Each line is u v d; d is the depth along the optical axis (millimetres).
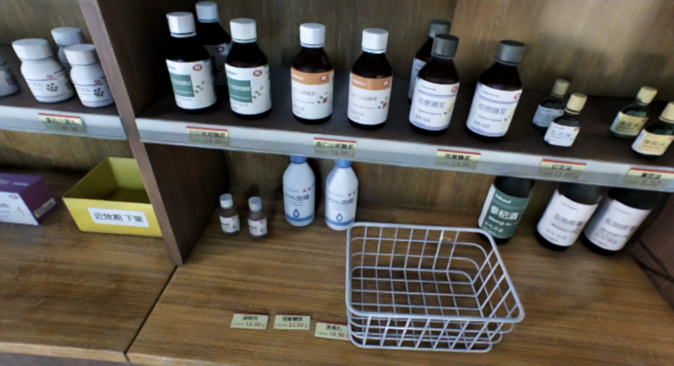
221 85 568
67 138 831
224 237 740
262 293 637
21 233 718
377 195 858
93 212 693
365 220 809
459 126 527
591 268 733
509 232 743
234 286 645
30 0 653
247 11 632
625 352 589
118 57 445
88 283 632
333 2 613
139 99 494
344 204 731
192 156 669
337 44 655
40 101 514
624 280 713
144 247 706
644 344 603
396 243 757
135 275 651
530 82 667
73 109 500
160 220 607
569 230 719
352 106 486
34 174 873
